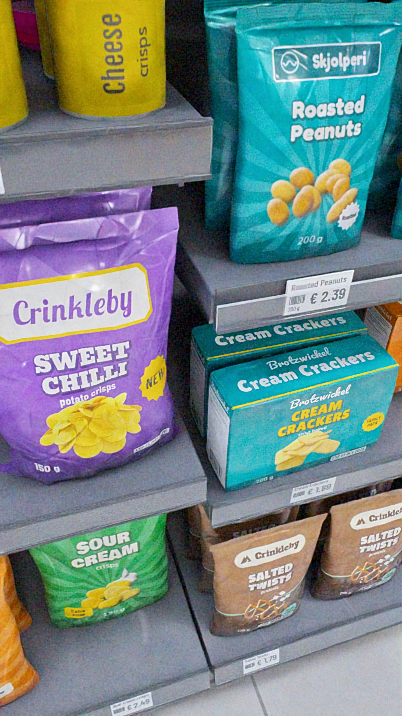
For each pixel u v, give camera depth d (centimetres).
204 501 58.4
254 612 75.3
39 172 35.1
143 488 55.8
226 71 44.8
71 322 44.9
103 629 80.4
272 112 41.1
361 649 92.9
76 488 55.6
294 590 75.2
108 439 52.6
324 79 40.8
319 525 71.2
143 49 35.3
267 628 81.0
